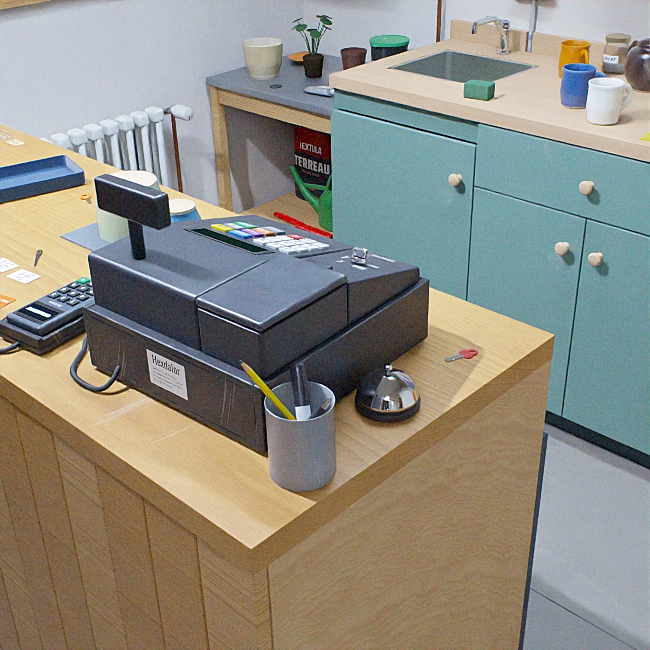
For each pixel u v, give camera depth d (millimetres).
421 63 2869
